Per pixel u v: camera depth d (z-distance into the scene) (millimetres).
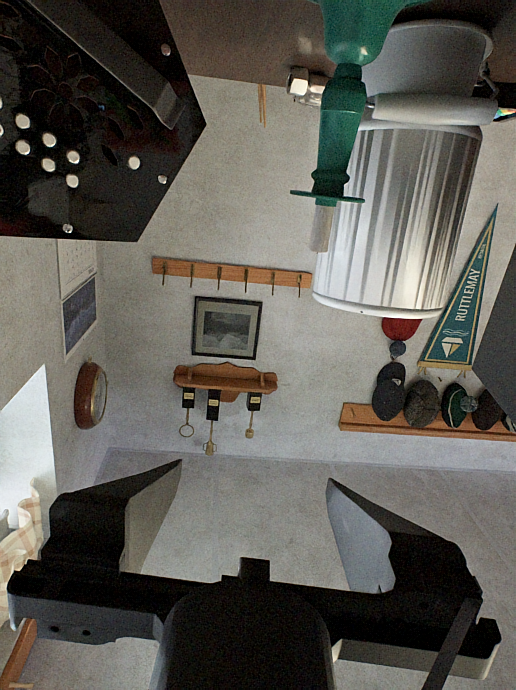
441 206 327
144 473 198
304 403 2151
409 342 2040
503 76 423
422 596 145
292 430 2214
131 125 285
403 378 2091
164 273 1799
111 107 277
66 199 289
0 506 1454
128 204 304
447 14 296
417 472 2292
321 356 2049
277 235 1810
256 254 1839
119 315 1922
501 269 1913
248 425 2189
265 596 130
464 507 2067
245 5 317
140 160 295
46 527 1501
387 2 227
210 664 111
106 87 271
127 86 250
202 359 2028
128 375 2045
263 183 1723
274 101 1608
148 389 2080
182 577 1549
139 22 264
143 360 2017
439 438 2277
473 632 153
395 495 2098
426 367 2077
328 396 2141
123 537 161
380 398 2049
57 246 1265
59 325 1348
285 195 1746
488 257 1870
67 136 275
